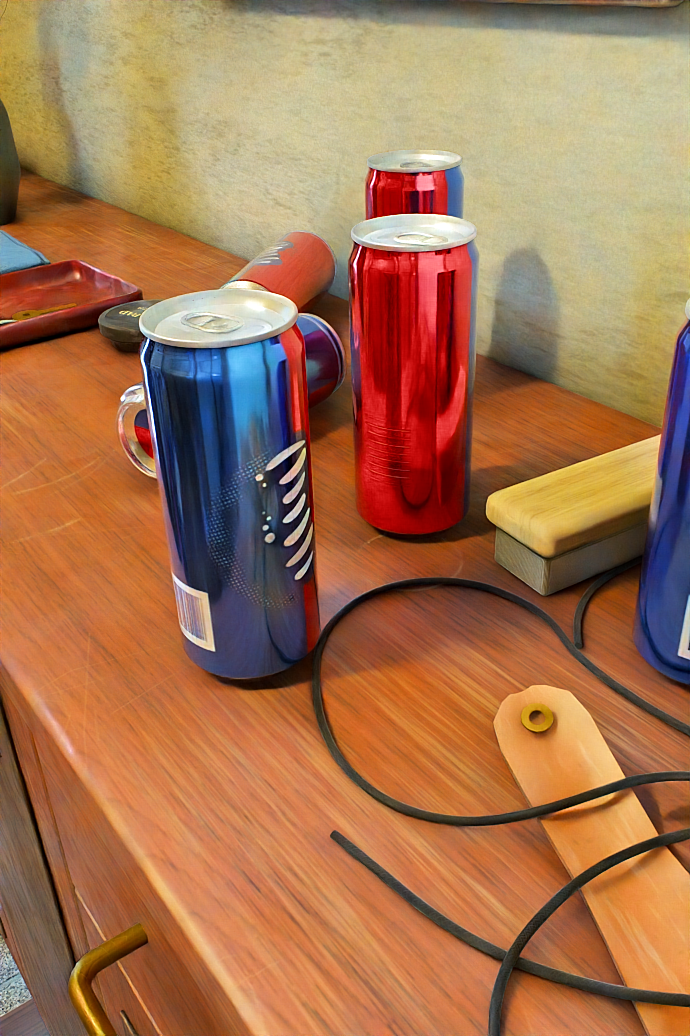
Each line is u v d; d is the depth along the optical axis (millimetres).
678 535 343
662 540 352
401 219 443
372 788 333
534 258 618
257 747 356
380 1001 269
